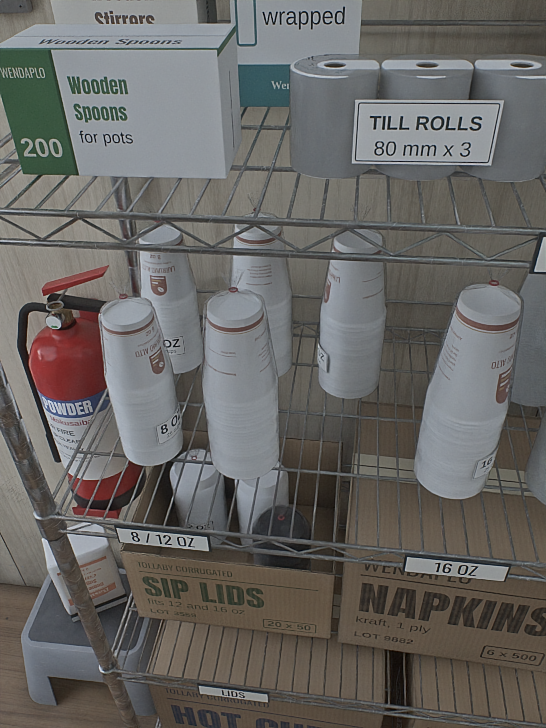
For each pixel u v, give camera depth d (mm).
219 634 1159
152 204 974
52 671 1458
